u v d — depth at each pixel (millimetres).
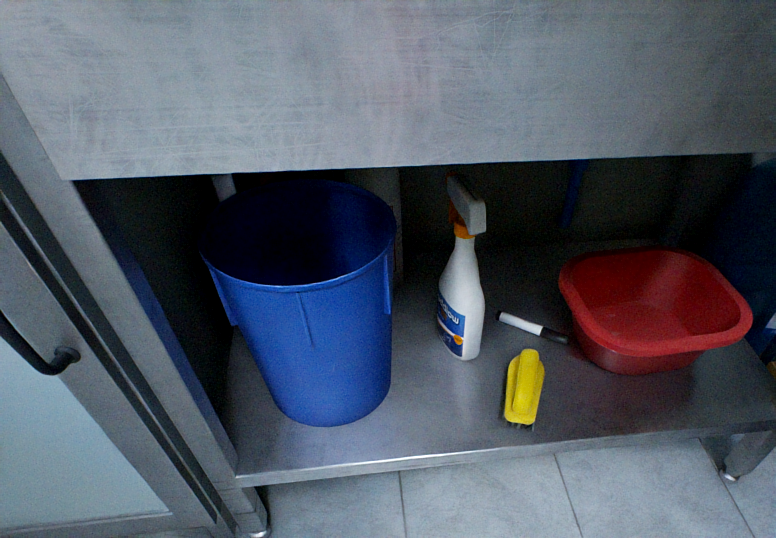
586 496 924
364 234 698
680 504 920
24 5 282
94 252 417
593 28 331
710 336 754
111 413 548
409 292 954
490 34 325
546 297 958
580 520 894
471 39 326
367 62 327
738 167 1039
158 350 506
